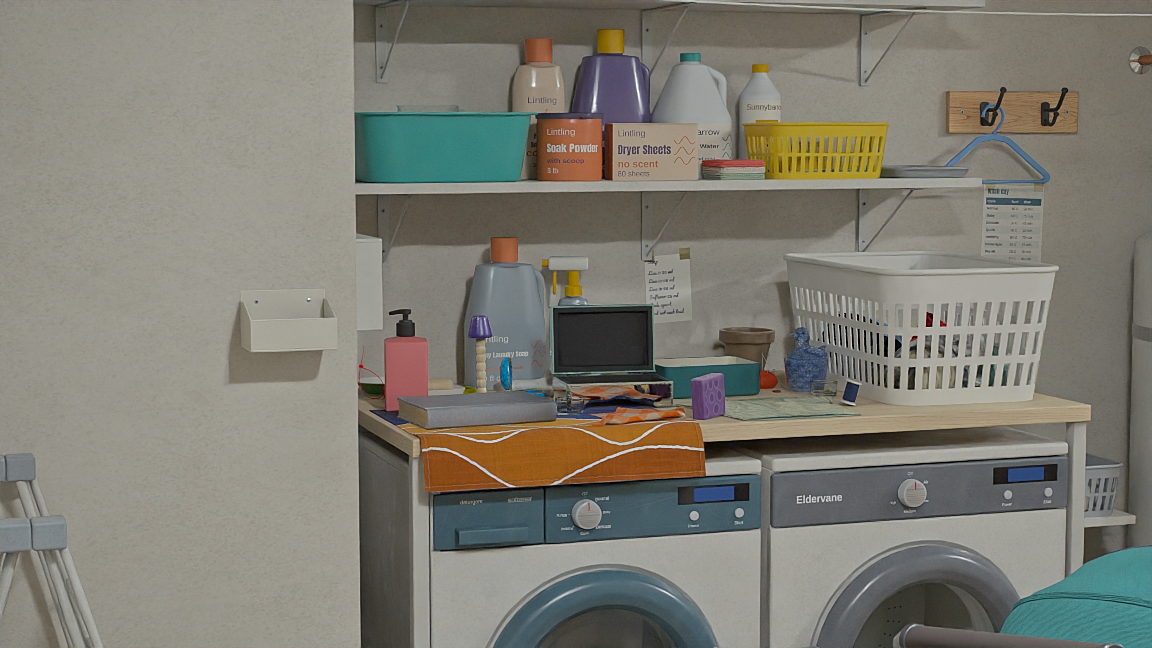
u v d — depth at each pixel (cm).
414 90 400.1
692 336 423.8
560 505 344.7
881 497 364.3
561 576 347.1
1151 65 453.0
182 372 305.6
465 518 339.5
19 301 297.0
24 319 297.5
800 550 360.5
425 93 400.9
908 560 363.4
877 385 380.0
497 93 405.6
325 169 309.8
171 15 300.4
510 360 377.0
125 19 298.3
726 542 355.7
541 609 341.5
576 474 340.2
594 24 410.8
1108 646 175.5
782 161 414.1
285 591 313.7
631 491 348.7
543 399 355.2
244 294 307.2
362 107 397.1
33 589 301.4
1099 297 454.7
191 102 302.4
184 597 308.7
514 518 342.3
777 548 359.0
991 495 371.6
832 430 358.2
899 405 374.7
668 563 352.5
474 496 339.6
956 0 404.2
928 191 438.5
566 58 409.6
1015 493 373.2
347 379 313.9
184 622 309.1
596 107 401.2
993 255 444.9
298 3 306.2
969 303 373.0
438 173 374.7
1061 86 446.7
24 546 244.5
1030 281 375.7
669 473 345.5
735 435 352.3
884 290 371.8
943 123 438.2
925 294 370.0
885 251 425.5
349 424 314.6
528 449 338.4
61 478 301.2
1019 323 376.8
